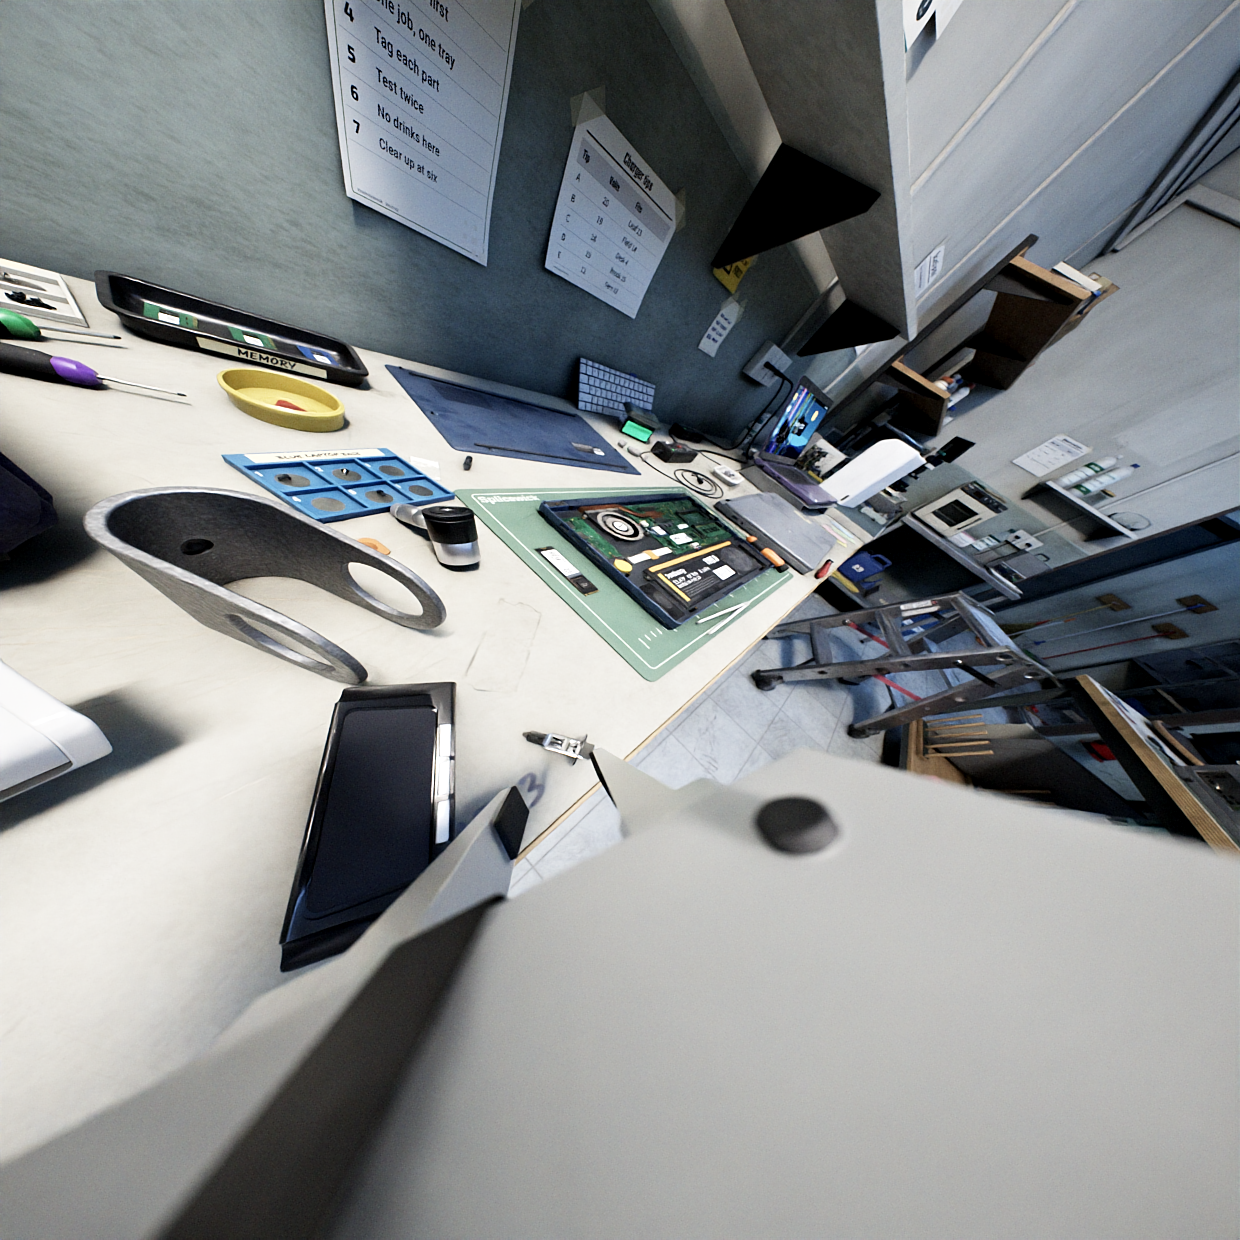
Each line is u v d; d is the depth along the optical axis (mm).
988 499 1824
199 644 157
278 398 283
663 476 611
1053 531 1918
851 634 2393
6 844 104
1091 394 1642
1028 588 3862
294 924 95
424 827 128
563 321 521
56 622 140
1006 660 1015
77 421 198
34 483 138
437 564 250
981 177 703
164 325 257
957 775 1471
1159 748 966
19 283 241
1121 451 1664
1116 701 1155
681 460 703
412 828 125
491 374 538
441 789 137
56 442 186
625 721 234
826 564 683
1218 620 3123
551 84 316
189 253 297
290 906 97
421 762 140
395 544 244
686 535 443
